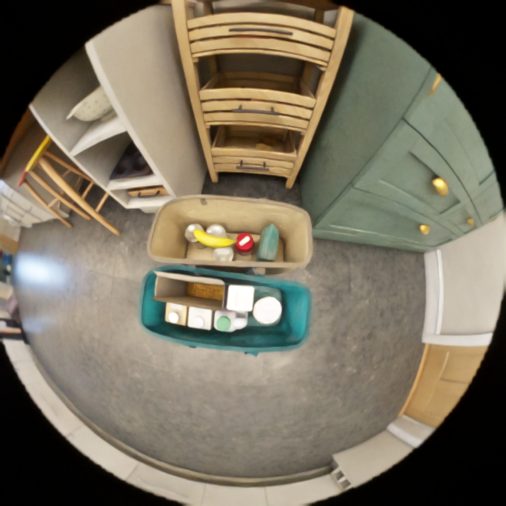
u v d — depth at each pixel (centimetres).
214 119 40.9
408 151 16.2
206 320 43.7
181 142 44.4
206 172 79.0
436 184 17.0
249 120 41.2
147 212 71.9
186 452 35.6
